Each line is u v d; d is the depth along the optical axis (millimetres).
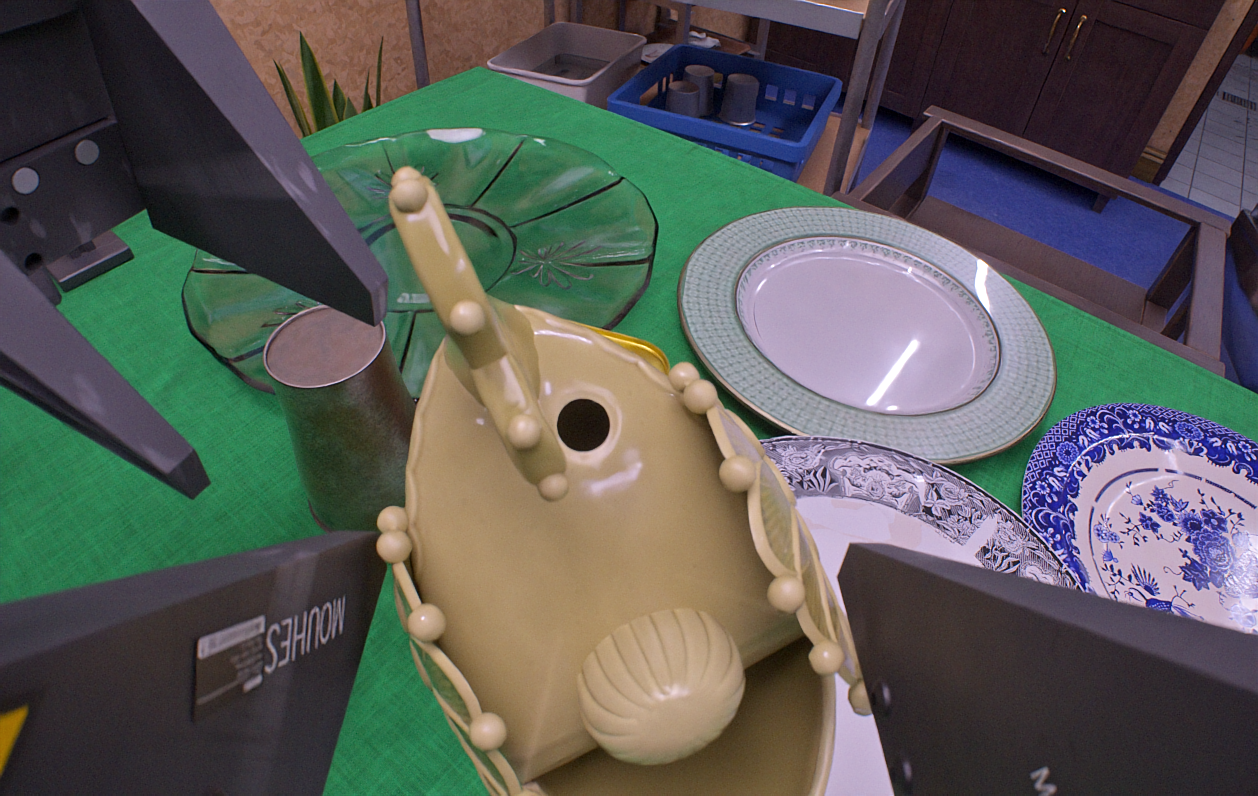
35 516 348
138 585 63
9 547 333
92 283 491
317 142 657
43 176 130
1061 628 60
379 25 1460
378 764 280
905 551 109
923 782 85
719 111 1410
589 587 125
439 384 128
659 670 105
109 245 506
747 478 103
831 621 112
